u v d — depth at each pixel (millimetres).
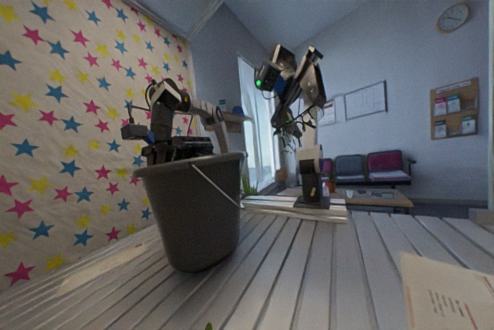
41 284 433
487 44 1875
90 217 577
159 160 364
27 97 473
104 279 405
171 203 313
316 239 412
